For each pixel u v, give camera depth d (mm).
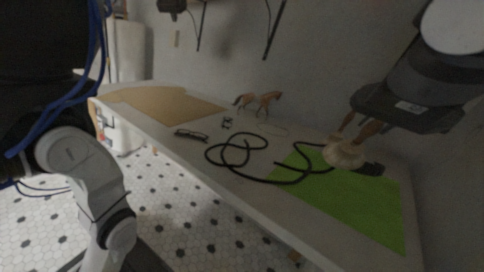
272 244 1197
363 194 495
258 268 1060
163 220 1289
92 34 202
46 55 210
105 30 1255
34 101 241
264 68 1007
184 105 1046
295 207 437
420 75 217
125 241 535
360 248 357
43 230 1155
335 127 849
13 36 176
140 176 1676
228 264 1066
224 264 1064
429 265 360
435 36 177
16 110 231
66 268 834
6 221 1188
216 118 918
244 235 1238
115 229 490
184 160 574
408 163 672
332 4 744
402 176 592
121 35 1358
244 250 1147
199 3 1189
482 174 384
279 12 880
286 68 928
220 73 1221
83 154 310
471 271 287
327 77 820
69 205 1337
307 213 424
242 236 1231
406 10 619
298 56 877
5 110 222
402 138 706
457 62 187
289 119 986
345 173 577
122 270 845
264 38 964
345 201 466
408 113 271
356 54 734
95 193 398
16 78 230
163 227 1241
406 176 594
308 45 838
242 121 910
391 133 724
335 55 780
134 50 1456
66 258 1024
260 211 418
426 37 184
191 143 671
